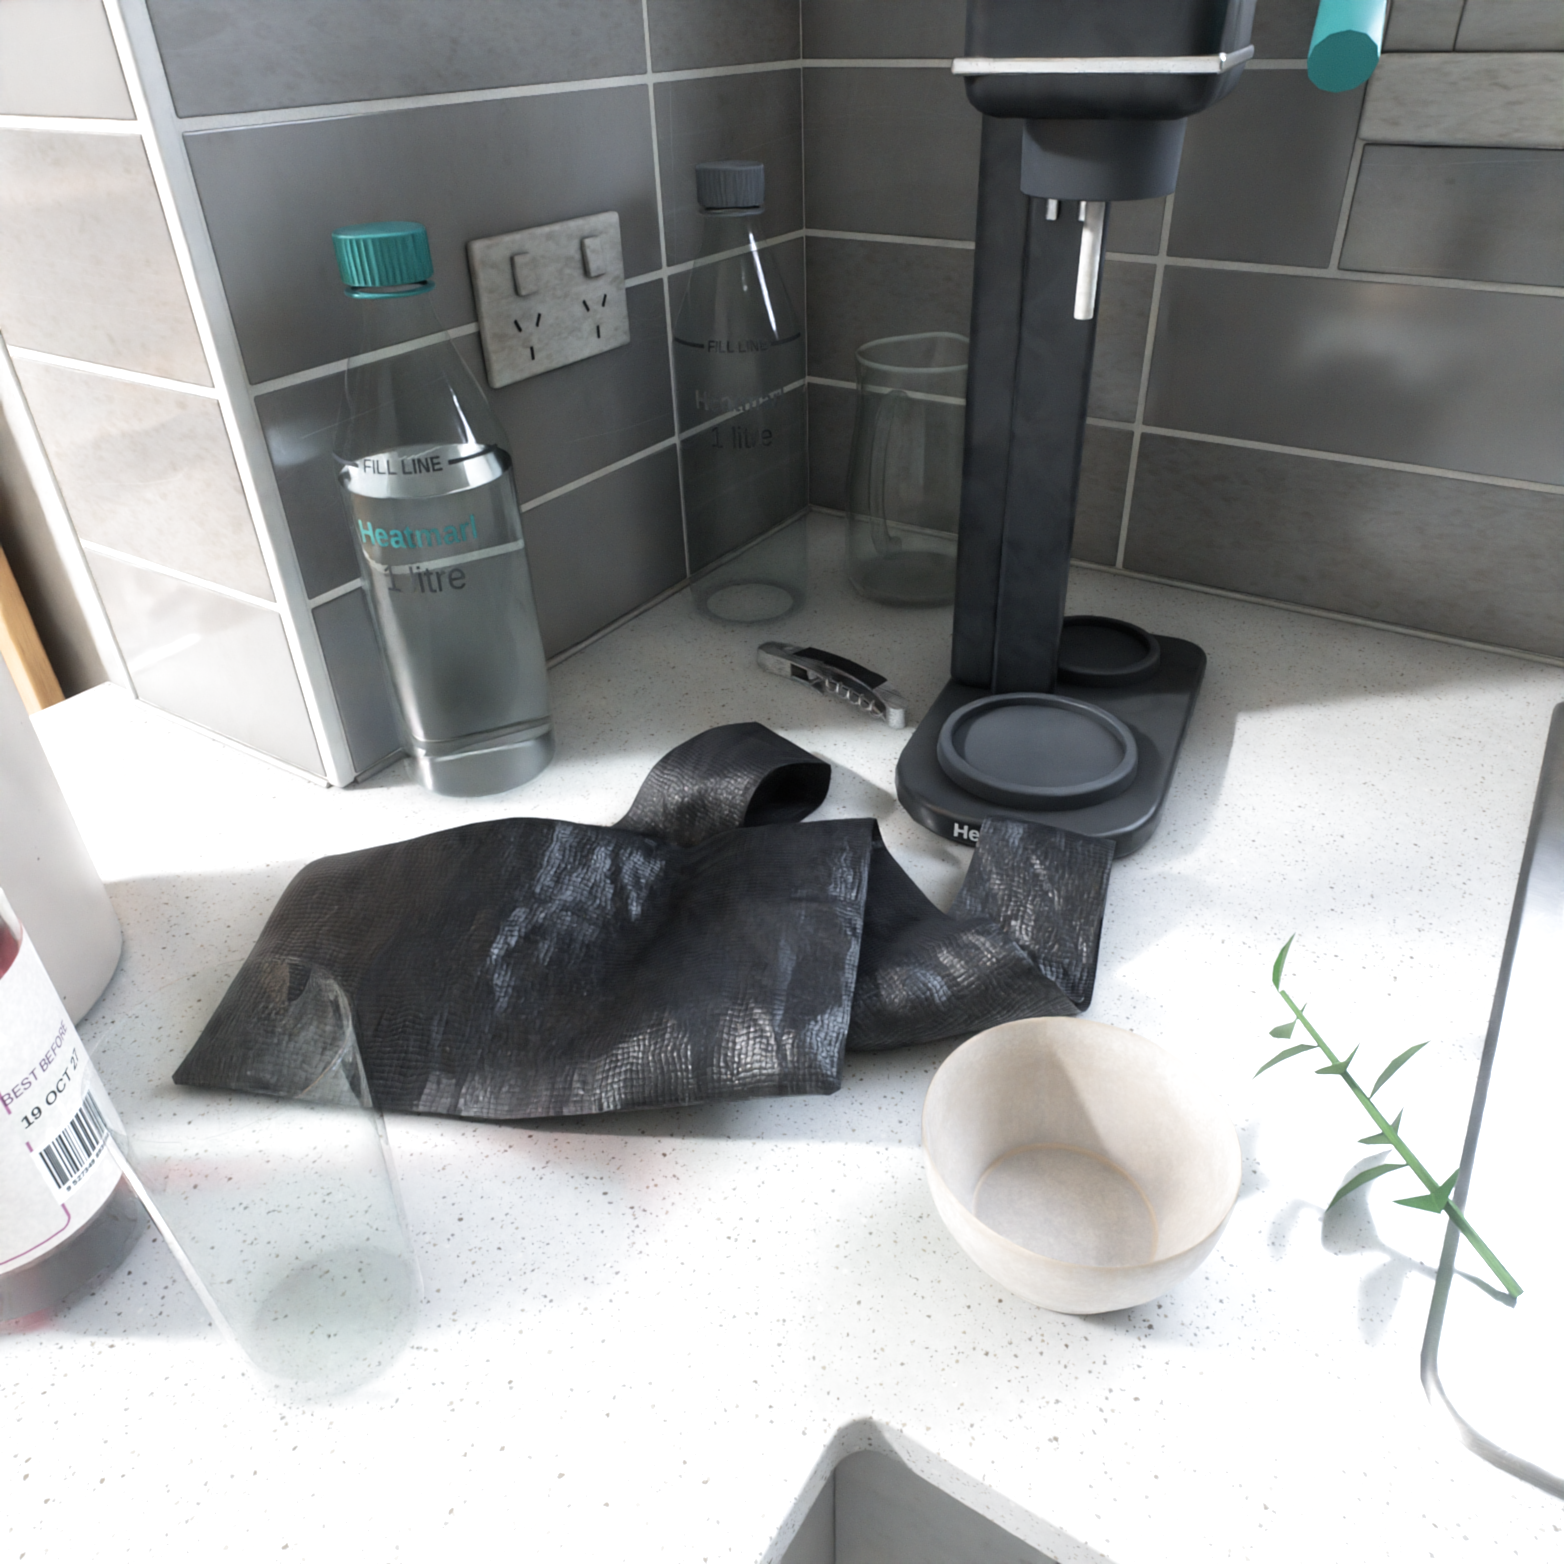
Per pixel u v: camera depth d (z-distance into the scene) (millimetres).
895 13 750
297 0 496
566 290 662
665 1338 372
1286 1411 348
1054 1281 341
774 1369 362
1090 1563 324
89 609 717
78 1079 370
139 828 612
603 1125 443
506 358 639
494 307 622
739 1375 361
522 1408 354
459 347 620
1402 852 570
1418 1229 398
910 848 582
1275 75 657
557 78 624
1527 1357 358
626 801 622
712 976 450
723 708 702
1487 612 730
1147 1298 349
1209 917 534
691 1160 429
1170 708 650
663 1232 404
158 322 524
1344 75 373
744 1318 377
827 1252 396
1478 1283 377
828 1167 425
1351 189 664
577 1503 331
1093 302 489
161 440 568
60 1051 362
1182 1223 384
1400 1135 430
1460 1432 340
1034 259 539
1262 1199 409
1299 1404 350
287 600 574
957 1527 398
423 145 567
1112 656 694
